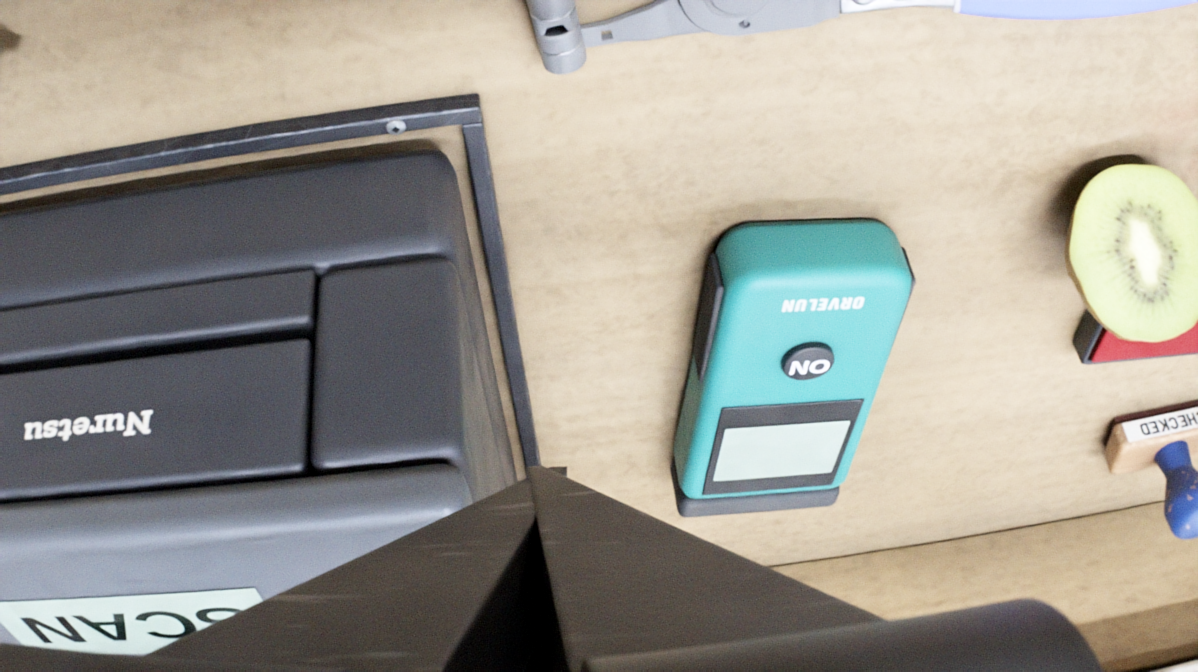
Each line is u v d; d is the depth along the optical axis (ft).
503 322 1.325
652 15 1.037
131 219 1.073
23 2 0.952
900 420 1.600
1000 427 1.644
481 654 0.238
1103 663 1.725
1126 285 1.202
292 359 0.958
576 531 0.291
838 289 1.227
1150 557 1.830
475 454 0.988
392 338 0.964
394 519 0.870
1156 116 1.192
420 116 1.087
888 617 1.814
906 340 1.461
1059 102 1.168
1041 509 1.857
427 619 0.233
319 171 1.092
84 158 1.089
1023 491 1.801
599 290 1.334
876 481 1.720
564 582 0.251
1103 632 1.757
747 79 1.118
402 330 0.969
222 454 0.904
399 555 0.279
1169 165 1.253
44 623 0.957
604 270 1.309
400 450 0.901
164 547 0.872
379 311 0.983
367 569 0.268
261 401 0.933
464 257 1.106
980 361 1.512
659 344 1.419
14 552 0.867
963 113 1.172
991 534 1.888
